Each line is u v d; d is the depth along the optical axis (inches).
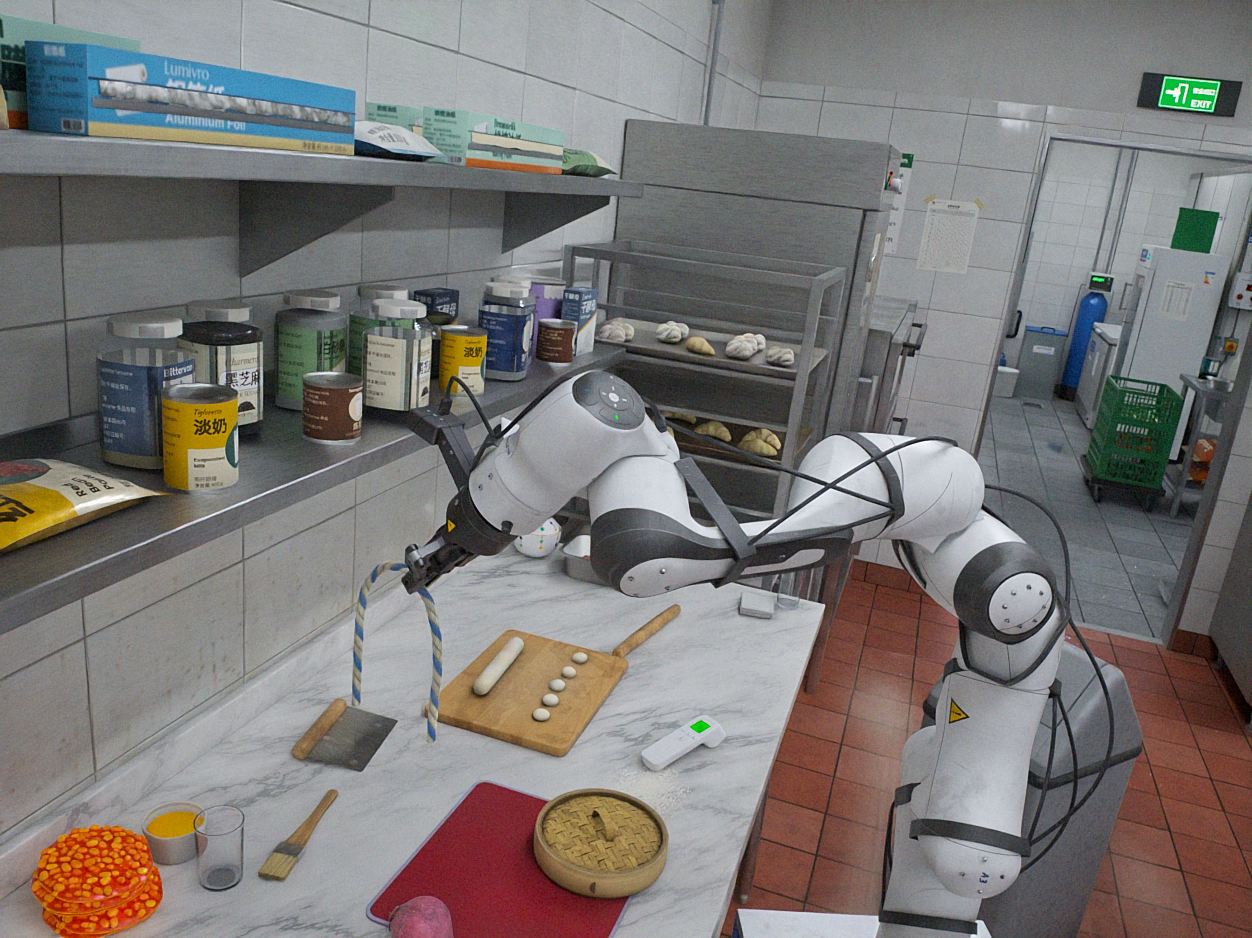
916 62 160.22
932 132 162.14
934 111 161.29
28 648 45.55
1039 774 82.15
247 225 53.13
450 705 65.03
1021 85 156.06
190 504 40.08
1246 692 143.55
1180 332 298.29
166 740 55.32
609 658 73.53
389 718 63.91
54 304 43.27
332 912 47.53
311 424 49.82
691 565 34.78
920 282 168.67
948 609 40.67
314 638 68.40
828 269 101.13
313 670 67.92
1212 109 147.40
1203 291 293.35
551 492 35.66
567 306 79.98
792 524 36.17
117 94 33.18
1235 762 135.78
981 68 157.32
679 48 121.40
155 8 45.04
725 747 65.08
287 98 41.56
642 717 67.47
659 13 111.81
